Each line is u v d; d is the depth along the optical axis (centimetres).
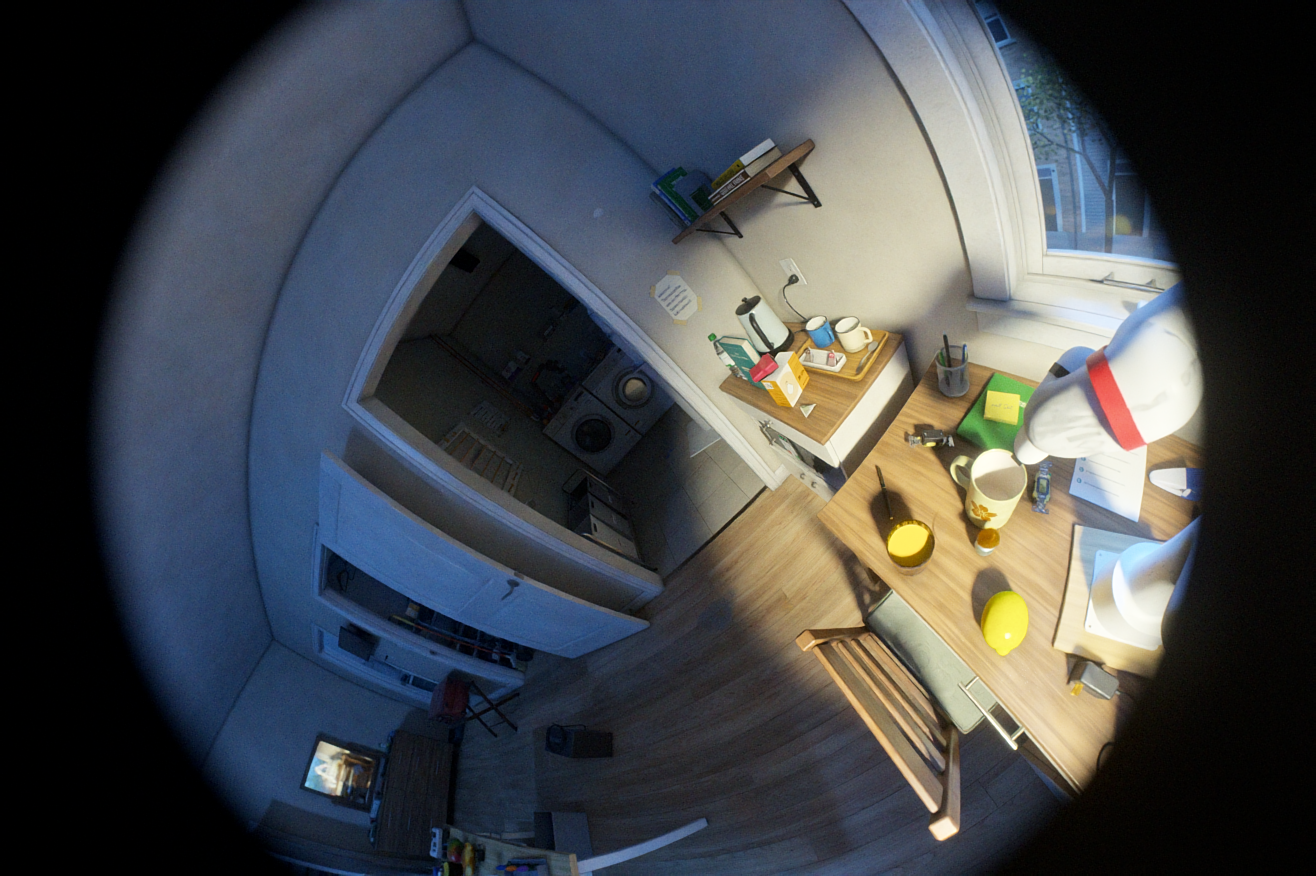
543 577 144.4
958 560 28.9
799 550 122.8
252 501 74.6
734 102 35.9
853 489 54.7
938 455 41.3
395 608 181.2
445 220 68.6
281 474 79.2
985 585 22.8
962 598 25.1
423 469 102.8
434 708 138.6
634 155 75.5
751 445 140.5
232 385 45.2
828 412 67.1
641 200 84.3
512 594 124.1
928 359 56.8
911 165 23.3
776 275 90.1
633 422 325.4
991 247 20.9
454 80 41.6
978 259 24.8
